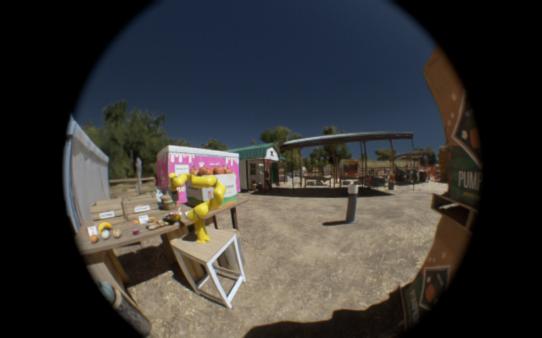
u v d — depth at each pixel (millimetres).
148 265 707
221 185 889
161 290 458
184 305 432
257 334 319
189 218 714
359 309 379
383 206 2797
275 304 702
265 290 910
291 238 2114
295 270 1238
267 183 8146
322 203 4261
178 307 366
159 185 3315
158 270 737
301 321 453
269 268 1310
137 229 473
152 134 11886
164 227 707
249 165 7664
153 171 8167
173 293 516
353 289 677
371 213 2572
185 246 677
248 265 1361
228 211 3756
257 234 2320
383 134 4060
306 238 2055
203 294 638
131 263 498
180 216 910
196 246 717
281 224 2793
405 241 969
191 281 660
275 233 2355
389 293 349
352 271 966
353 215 2329
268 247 1845
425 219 1083
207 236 846
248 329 367
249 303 703
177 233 860
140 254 801
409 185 4499
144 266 637
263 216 3367
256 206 4372
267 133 35158
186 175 817
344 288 743
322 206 3912
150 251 1012
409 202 2339
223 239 892
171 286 603
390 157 7836
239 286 944
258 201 5096
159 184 3306
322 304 615
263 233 2365
